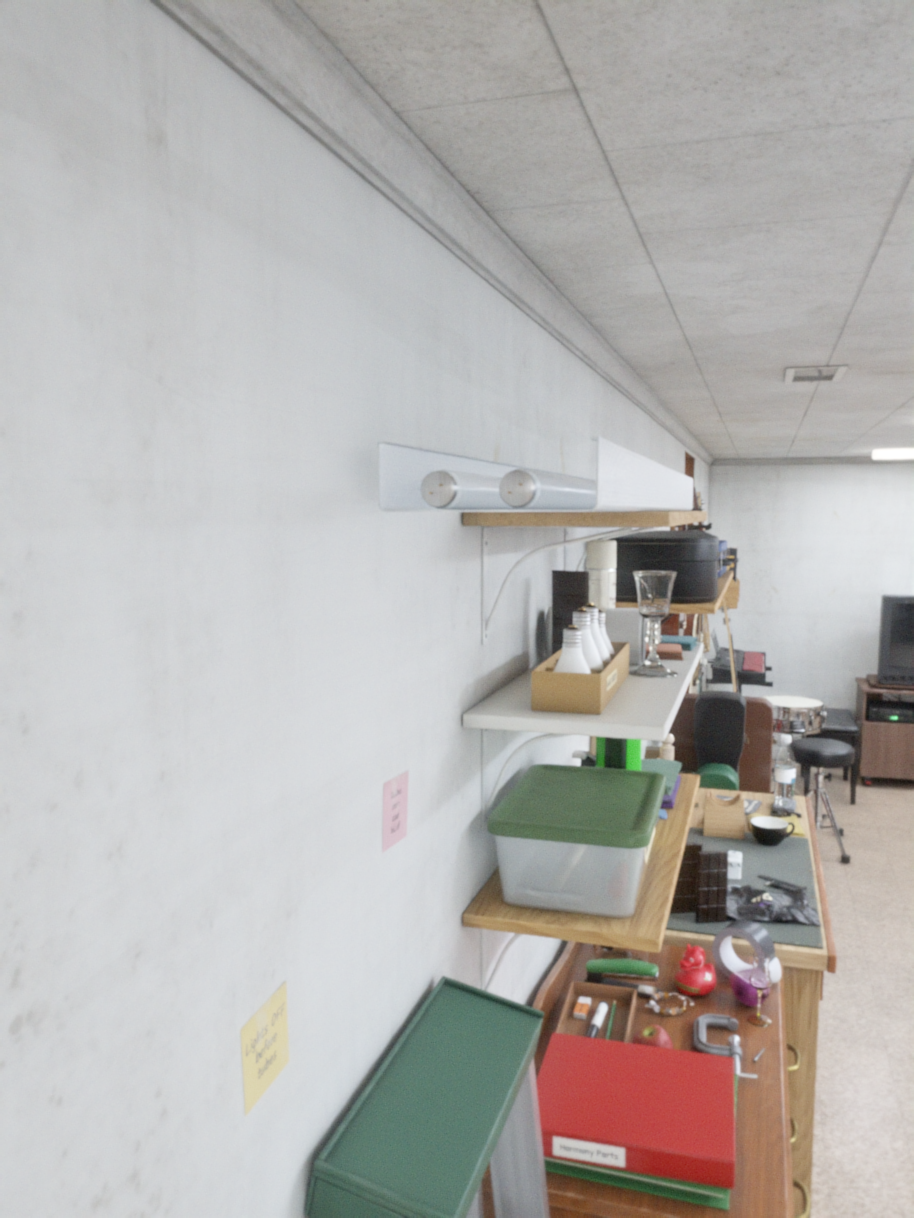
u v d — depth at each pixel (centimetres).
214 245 68.9
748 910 225.5
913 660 616.4
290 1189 85.4
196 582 68.1
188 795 68.0
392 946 107.9
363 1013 100.3
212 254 68.7
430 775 118.7
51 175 53.1
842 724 599.3
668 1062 153.0
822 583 680.7
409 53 78.4
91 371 56.8
